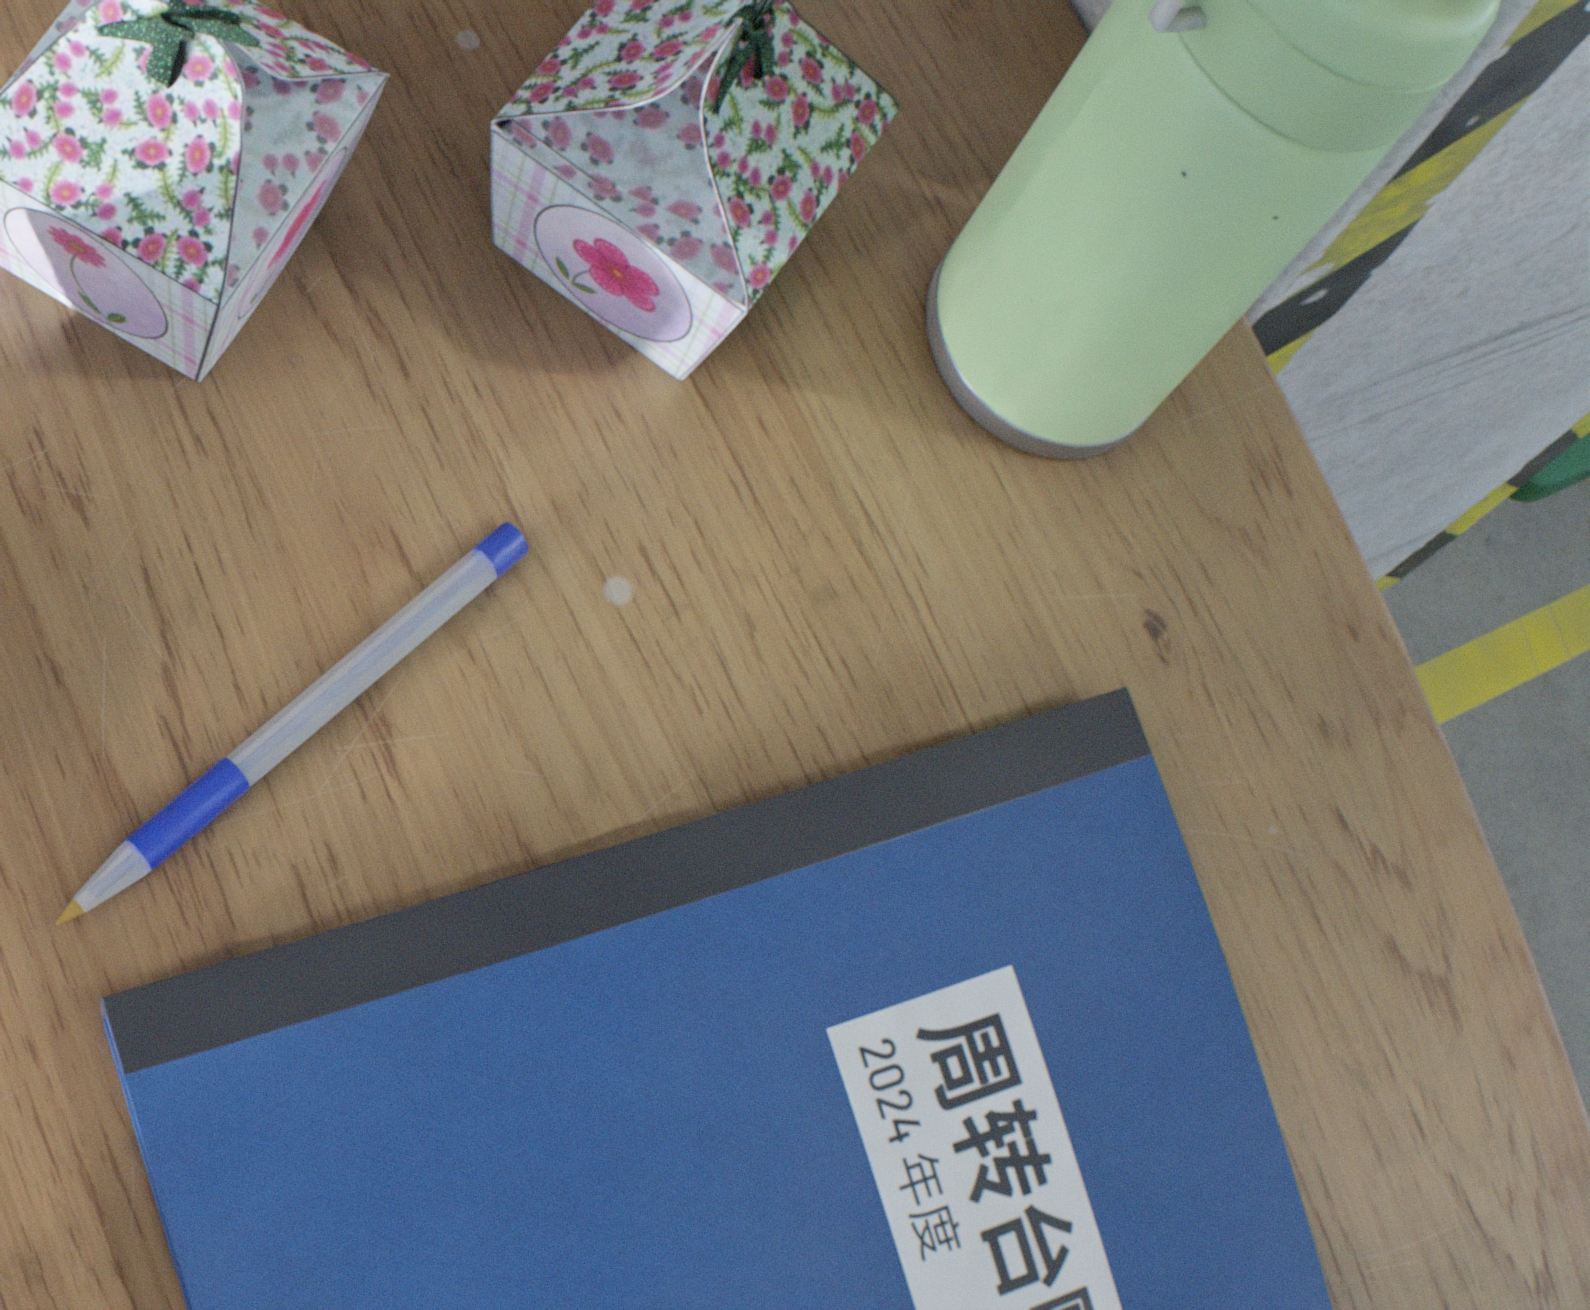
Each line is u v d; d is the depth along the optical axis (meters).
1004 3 0.613
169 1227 0.515
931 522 0.572
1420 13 0.375
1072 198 0.488
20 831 0.553
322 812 0.554
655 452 0.577
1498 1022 0.538
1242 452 0.578
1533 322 0.737
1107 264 0.491
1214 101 0.426
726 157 0.509
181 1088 0.522
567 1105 0.521
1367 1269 0.523
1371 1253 0.524
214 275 0.518
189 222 0.516
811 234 0.593
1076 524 0.572
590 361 0.583
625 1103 0.521
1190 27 0.412
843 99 0.524
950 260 0.569
